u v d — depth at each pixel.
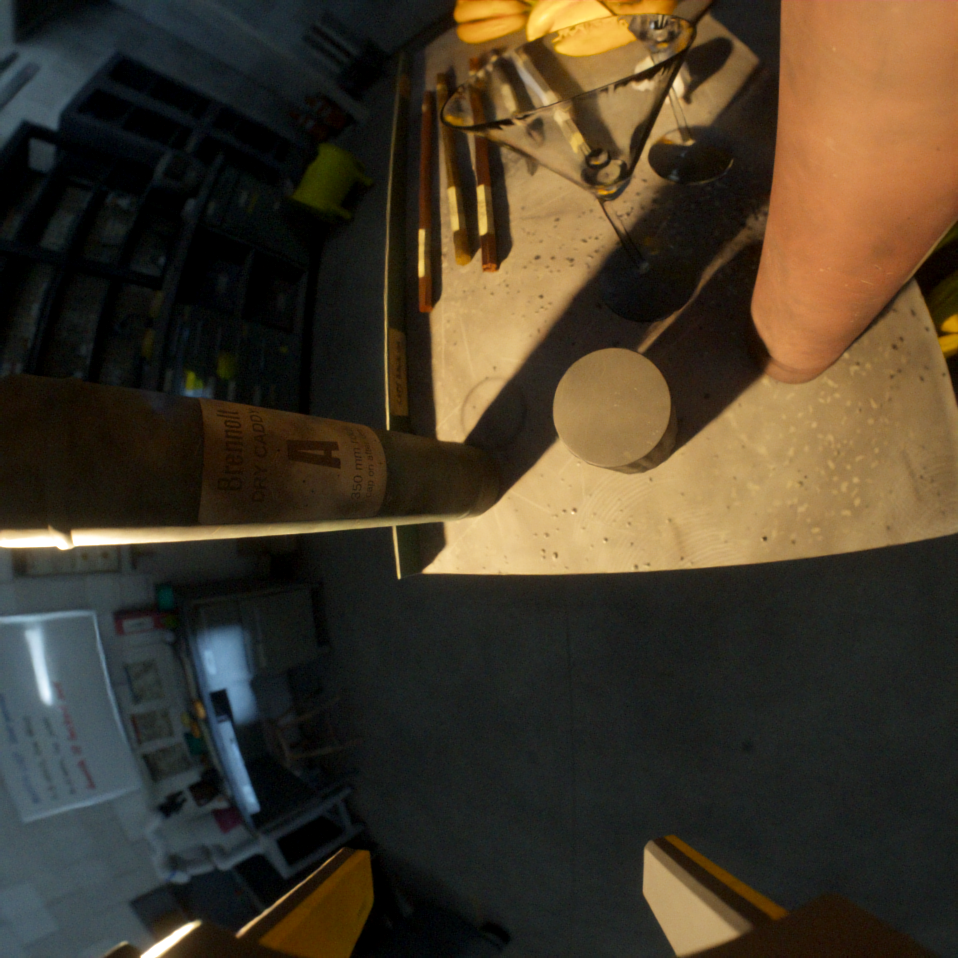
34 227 0.737
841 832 0.471
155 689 1.322
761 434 0.187
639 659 0.933
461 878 1.258
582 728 1.010
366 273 1.706
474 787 1.233
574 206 0.256
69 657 0.958
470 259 0.315
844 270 0.069
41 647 0.841
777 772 0.653
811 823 0.542
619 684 0.959
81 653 1.021
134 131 0.938
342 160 1.534
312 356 1.950
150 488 0.091
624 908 0.805
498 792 1.168
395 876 1.559
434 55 0.388
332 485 0.157
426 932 1.138
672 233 0.213
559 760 1.042
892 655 0.524
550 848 1.021
